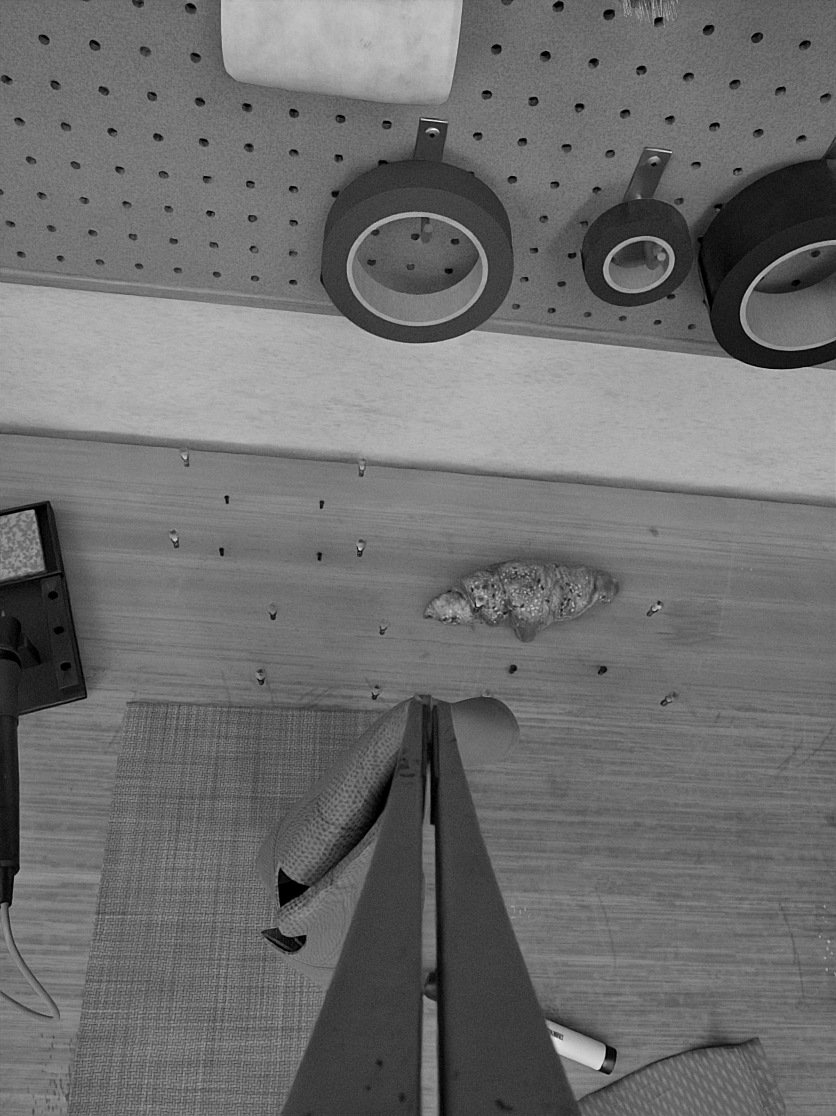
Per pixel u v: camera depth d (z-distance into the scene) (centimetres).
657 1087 58.6
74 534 71.5
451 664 70.6
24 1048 55.2
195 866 61.1
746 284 49.5
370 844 24.9
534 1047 13.6
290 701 67.6
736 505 81.2
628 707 70.8
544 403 72.1
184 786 63.5
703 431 75.0
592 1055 57.6
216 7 42.2
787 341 53.8
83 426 76.4
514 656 71.6
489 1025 14.0
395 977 14.7
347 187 48.7
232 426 76.0
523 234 54.4
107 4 42.1
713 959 62.9
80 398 72.9
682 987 61.8
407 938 15.5
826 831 68.3
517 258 56.2
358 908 16.2
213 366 68.8
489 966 15.0
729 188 50.9
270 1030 57.2
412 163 47.2
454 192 46.5
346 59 37.0
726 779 69.1
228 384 70.8
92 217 53.9
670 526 79.2
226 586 71.2
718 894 65.0
